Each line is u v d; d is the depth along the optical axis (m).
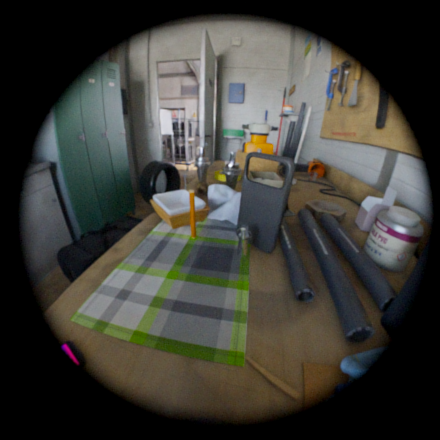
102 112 1.581
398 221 0.270
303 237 0.381
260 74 2.193
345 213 0.467
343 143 0.782
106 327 0.184
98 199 1.722
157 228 0.386
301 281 0.236
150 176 2.260
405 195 0.411
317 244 0.313
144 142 2.827
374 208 0.391
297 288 0.231
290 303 0.231
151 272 0.269
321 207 0.528
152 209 2.606
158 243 0.337
